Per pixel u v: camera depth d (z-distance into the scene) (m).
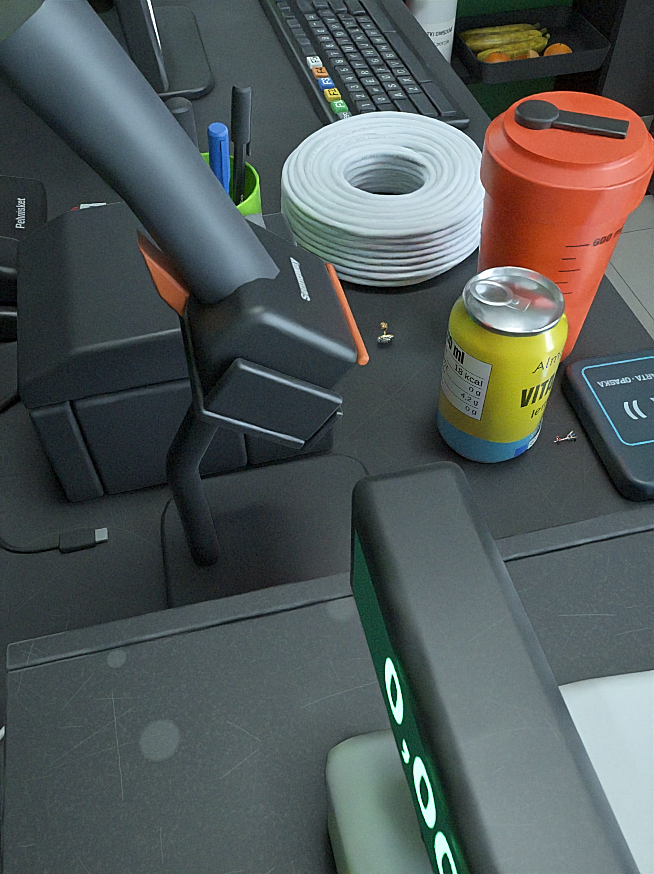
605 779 0.201
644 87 2.007
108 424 0.430
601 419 0.489
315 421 0.308
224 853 0.259
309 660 0.302
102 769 0.277
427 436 0.508
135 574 0.447
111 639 0.309
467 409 0.453
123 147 0.230
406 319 0.581
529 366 0.416
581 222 0.434
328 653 0.304
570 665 0.299
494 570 0.163
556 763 0.137
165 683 0.297
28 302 0.430
